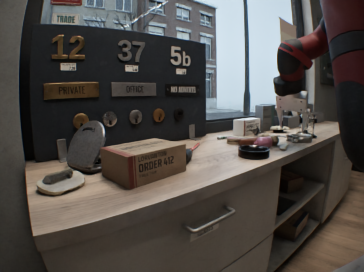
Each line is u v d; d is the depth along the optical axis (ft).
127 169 1.452
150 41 2.697
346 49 0.891
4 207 1.737
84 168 1.769
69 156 1.877
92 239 1.103
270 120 4.003
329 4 0.950
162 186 1.540
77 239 1.005
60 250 0.989
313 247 3.631
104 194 1.391
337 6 0.899
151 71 2.761
